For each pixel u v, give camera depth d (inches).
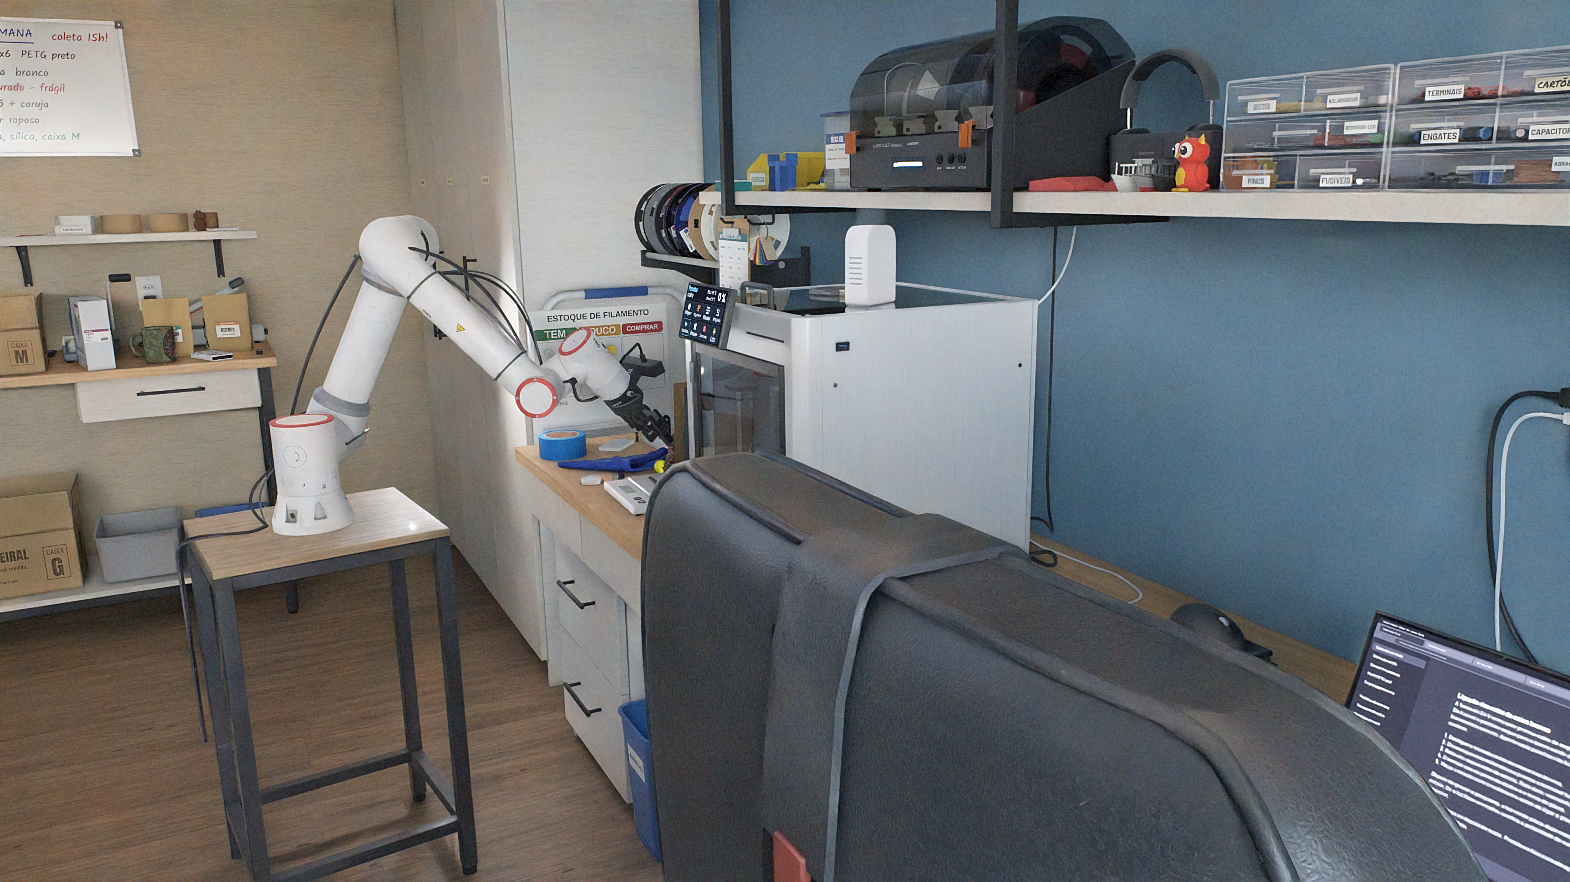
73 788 107.09
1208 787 8.47
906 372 59.15
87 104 147.25
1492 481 49.89
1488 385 50.23
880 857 11.62
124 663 135.29
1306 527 59.63
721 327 61.36
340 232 164.57
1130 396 70.00
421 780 103.43
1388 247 53.68
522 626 132.80
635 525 83.08
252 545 82.76
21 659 136.92
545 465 101.29
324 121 160.79
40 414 151.77
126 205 151.69
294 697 125.53
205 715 121.56
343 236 164.86
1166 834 8.60
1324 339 57.35
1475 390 50.77
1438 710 40.07
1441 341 51.91
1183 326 65.54
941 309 59.41
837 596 12.10
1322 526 58.74
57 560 142.48
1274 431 60.73
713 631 15.10
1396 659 41.71
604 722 102.40
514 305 118.16
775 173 87.01
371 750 113.43
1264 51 58.52
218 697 92.10
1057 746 9.49
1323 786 8.29
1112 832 8.97
